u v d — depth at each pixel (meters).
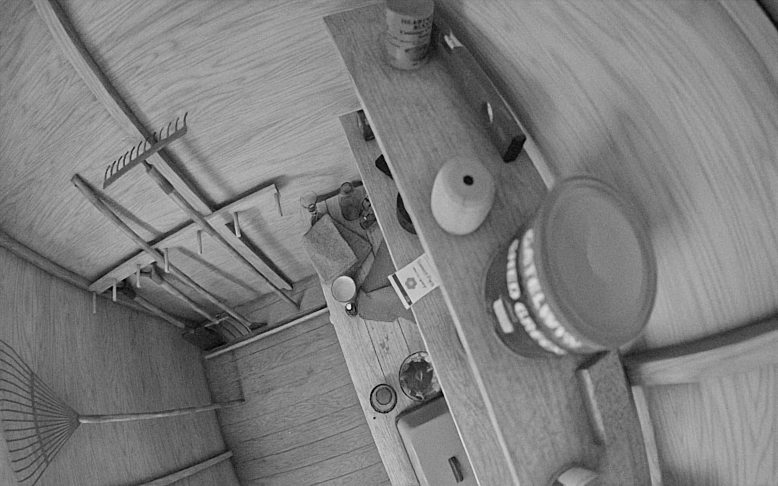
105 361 0.883
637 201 0.289
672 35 0.155
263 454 1.616
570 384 0.329
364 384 0.998
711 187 0.174
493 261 0.358
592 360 0.326
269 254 1.501
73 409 0.542
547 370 0.337
